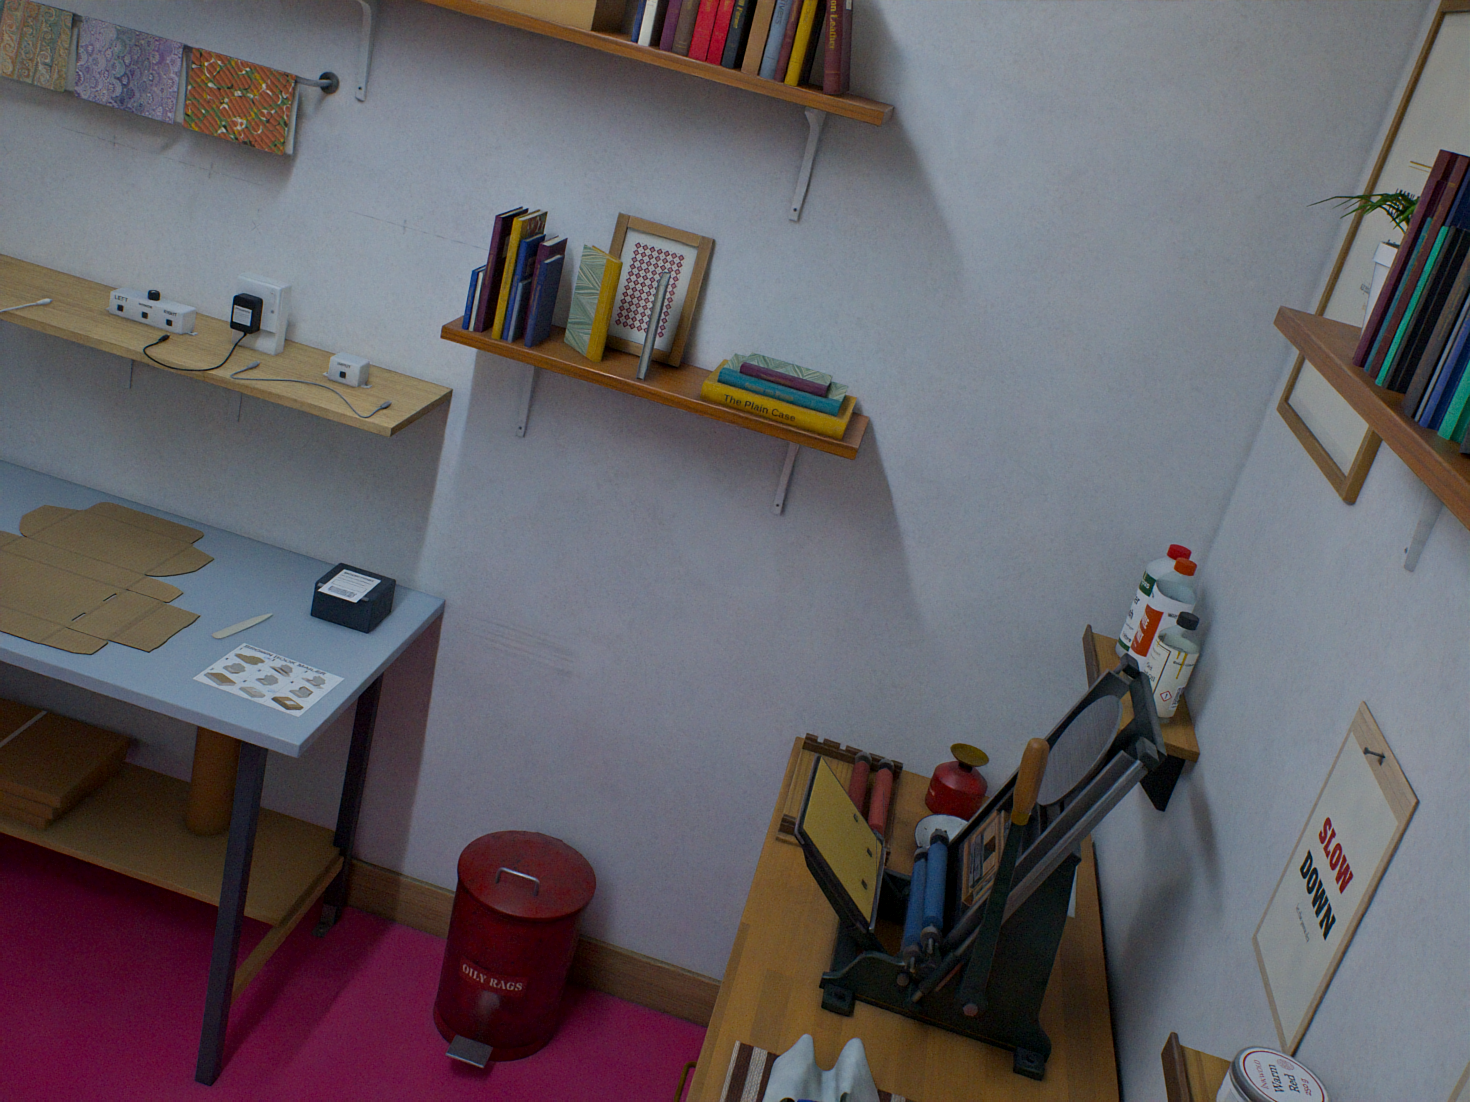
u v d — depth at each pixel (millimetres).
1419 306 1271
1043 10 2349
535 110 2560
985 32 2376
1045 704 2736
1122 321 2482
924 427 2609
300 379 2596
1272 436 2394
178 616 2582
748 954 2156
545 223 2560
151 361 2531
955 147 2443
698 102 2501
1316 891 1613
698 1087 1876
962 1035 2101
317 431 2846
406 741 3040
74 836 2879
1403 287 1334
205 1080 2634
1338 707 1730
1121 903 2457
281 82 2552
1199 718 2320
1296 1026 1556
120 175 2752
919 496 2652
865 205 2503
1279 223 2384
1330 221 2368
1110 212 2429
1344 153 2331
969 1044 2088
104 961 2860
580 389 2712
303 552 2941
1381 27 2263
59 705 3184
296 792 3137
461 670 2958
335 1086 2709
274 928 2801
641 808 2982
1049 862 1941
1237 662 2204
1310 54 2294
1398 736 1532
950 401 2585
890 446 2632
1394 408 1215
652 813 2980
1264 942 1725
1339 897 1546
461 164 2618
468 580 2888
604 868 3046
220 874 2881
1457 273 1254
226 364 2574
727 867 2987
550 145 2575
